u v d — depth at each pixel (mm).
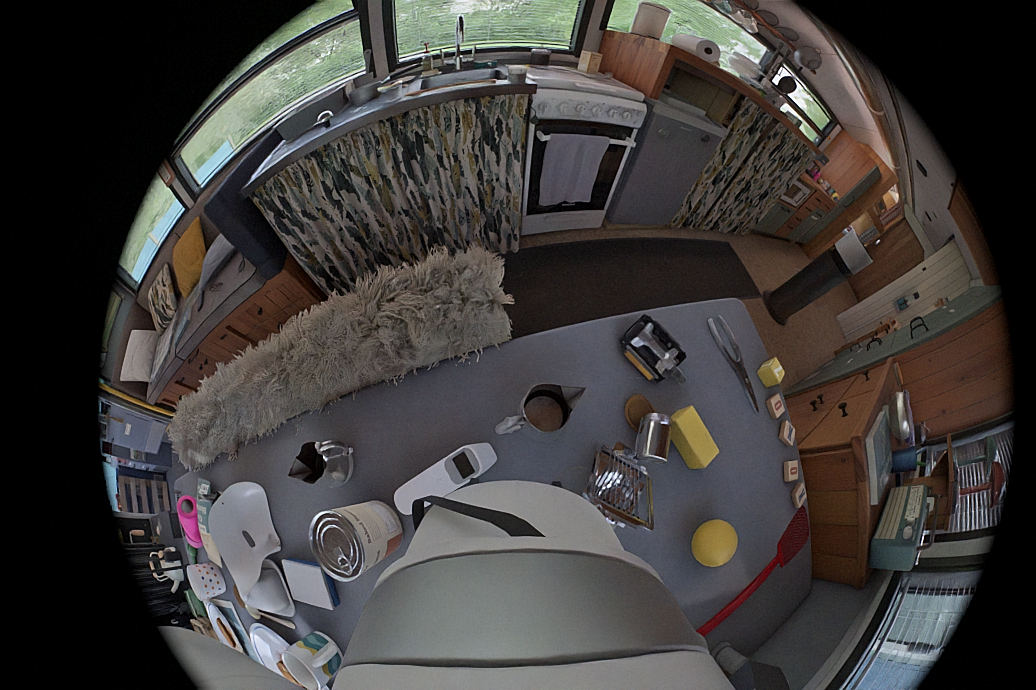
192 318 353
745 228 1612
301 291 783
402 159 552
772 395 427
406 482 304
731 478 373
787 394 1157
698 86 618
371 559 198
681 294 1394
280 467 264
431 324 306
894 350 471
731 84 409
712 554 278
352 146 407
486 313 334
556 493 85
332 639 206
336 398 306
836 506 342
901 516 180
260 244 431
